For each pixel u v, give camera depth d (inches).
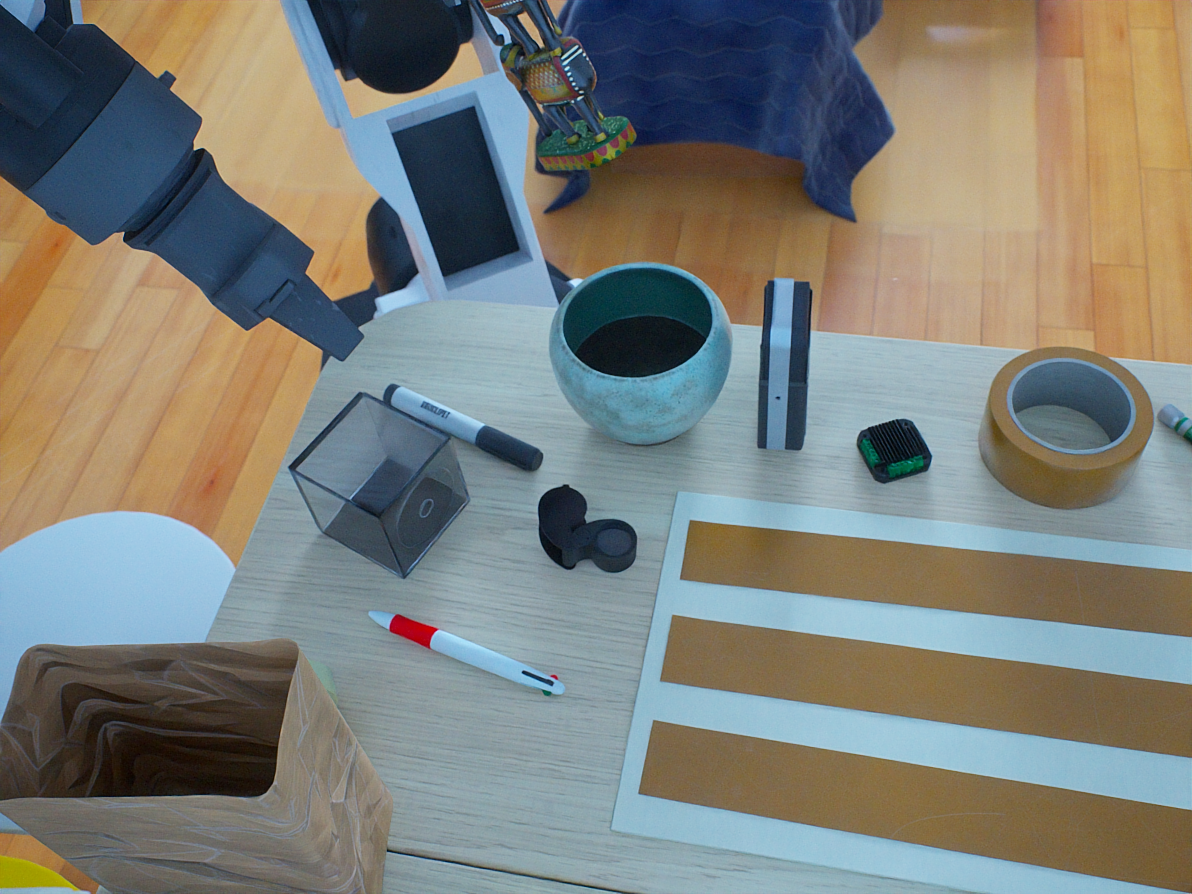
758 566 32.13
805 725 29.44
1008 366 33.17
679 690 30.26
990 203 80.03
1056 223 78.46
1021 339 73.16
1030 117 84.54
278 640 23.18
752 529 32.83
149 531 48.57
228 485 71.95
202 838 23.20
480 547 33.40
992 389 32.75
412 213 42.31
